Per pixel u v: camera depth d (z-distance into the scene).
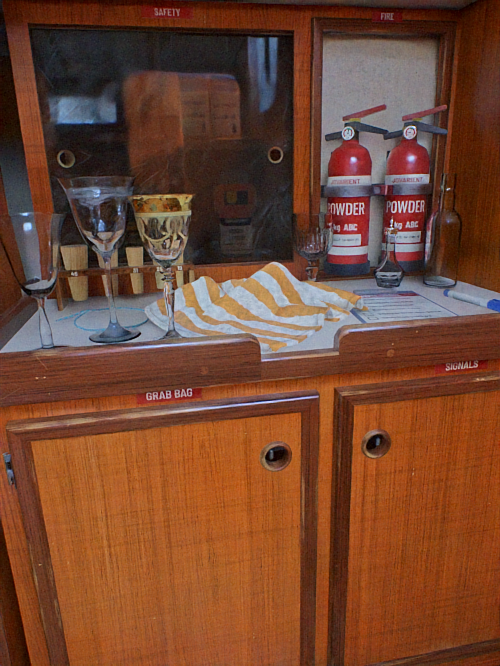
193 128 1.012
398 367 0.635
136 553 0.649
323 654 0.782
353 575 0.730
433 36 0.978
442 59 0.957
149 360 0.571
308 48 0.914
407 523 0.721
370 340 0.616
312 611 0.726
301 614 0.727
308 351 0.620
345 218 0.956
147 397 0.603
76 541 0.628
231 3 0.870
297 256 1.023
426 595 0.769
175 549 0.659
